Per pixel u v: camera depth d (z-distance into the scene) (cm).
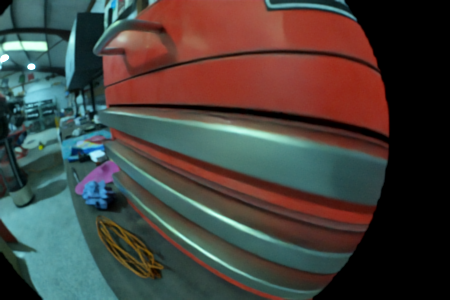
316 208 6.2
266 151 6.4
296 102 6.7
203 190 13.0
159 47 13.8
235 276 9.5
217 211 10.2
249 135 6.9
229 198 11.4
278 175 6.1
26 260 46.3
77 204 33.3
